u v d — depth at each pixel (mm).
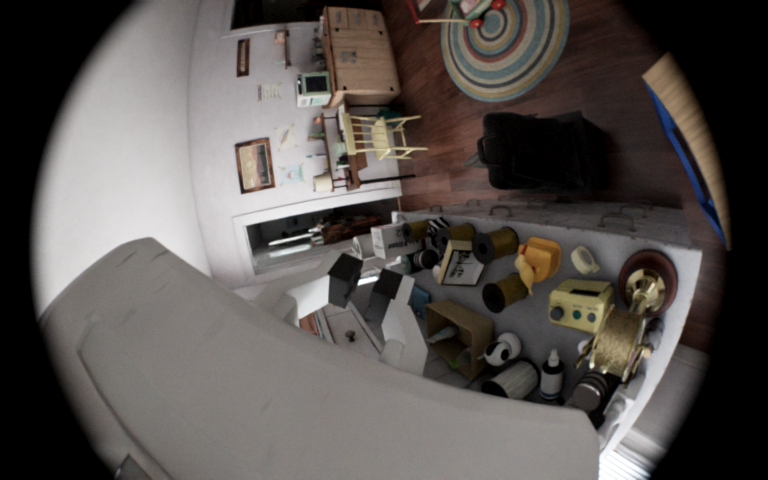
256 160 2367
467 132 1718
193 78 1830
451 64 1587
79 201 507
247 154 2314
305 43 2259
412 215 1061
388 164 2957
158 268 60
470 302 791
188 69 1749
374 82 2246
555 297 374
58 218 364
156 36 889
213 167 2191
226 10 1688
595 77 668
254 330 56
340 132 2531
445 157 2075
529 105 1125
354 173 2348
